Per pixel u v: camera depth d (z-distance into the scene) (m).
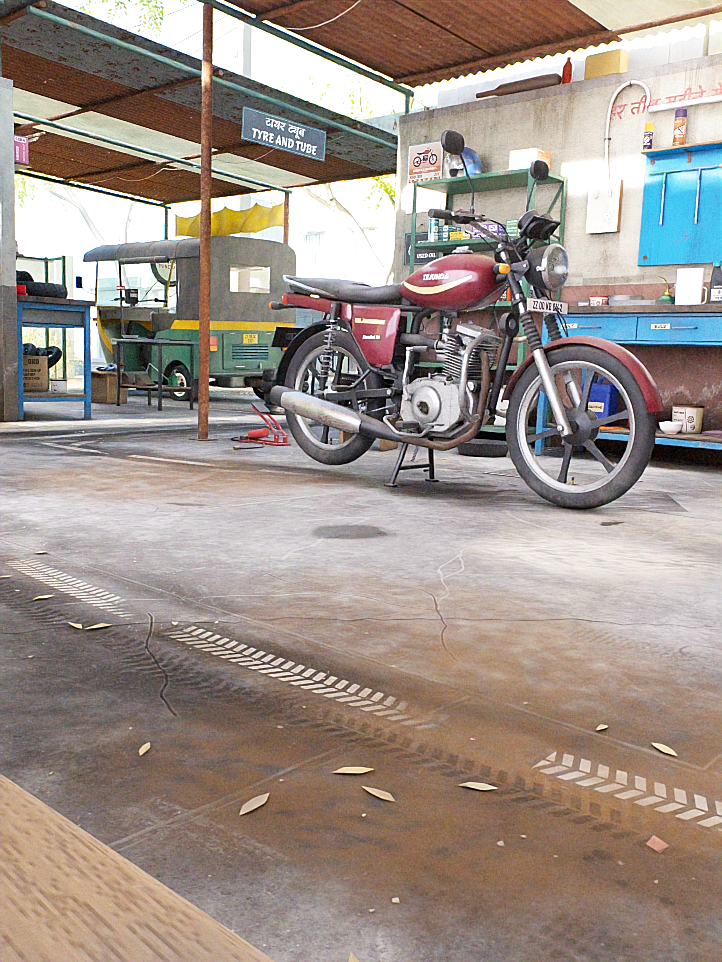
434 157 6.278
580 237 5.602
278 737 1.273
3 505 3.018
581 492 3.325
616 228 5.389
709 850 1.018
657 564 2.478
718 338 4.545
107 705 1.365
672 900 0.920
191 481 3.728
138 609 1.872
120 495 3.309
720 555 2.632
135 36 6.294
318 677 1.511
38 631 1.706
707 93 5.033
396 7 5.249
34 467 3.978
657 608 2.028
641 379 3.124
